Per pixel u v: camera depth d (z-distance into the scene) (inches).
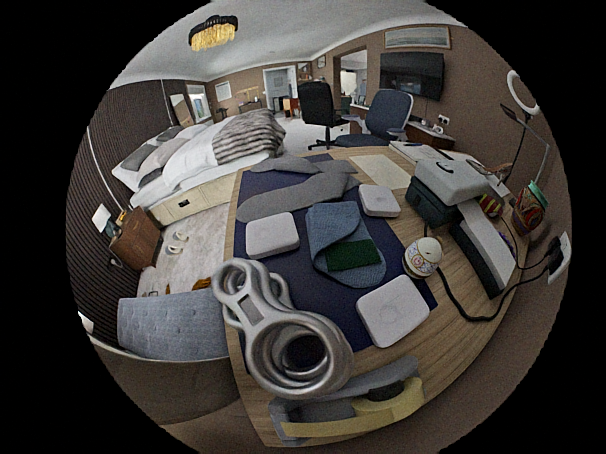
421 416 2.07
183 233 46.86
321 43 68.11
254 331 3.38
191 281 36.39
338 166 14.32
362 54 93.15
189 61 31.84
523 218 6.57
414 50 25.92
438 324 5.41
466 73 14.59
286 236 8.54
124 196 29.07
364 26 29.80
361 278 7.18
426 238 6.06
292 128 131.05
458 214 8.95
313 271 7.84
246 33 29.29
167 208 45.50
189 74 54.25
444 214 7.96
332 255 7.67
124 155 24.12
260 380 2.47
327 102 56.33
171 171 34.22
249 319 3.62
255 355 2.99
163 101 41.06
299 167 13.67
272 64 116.44
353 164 15.14
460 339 4.46
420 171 8.68
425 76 31.18
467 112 26.96
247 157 44.33
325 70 109.43
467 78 16.07
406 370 3.29
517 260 6.02
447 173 7.35
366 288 7.10
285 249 8.40
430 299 6.28
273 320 3.61
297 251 8.64
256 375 2.56
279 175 13.99
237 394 4.18
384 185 12.63
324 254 7.82
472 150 33.65
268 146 39.83
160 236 44.92
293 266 8.05
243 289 4.16
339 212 9.67
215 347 13.29
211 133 48.09
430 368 3.99
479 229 7.16
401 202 11.19
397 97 37.83
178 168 34.95
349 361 3.45
